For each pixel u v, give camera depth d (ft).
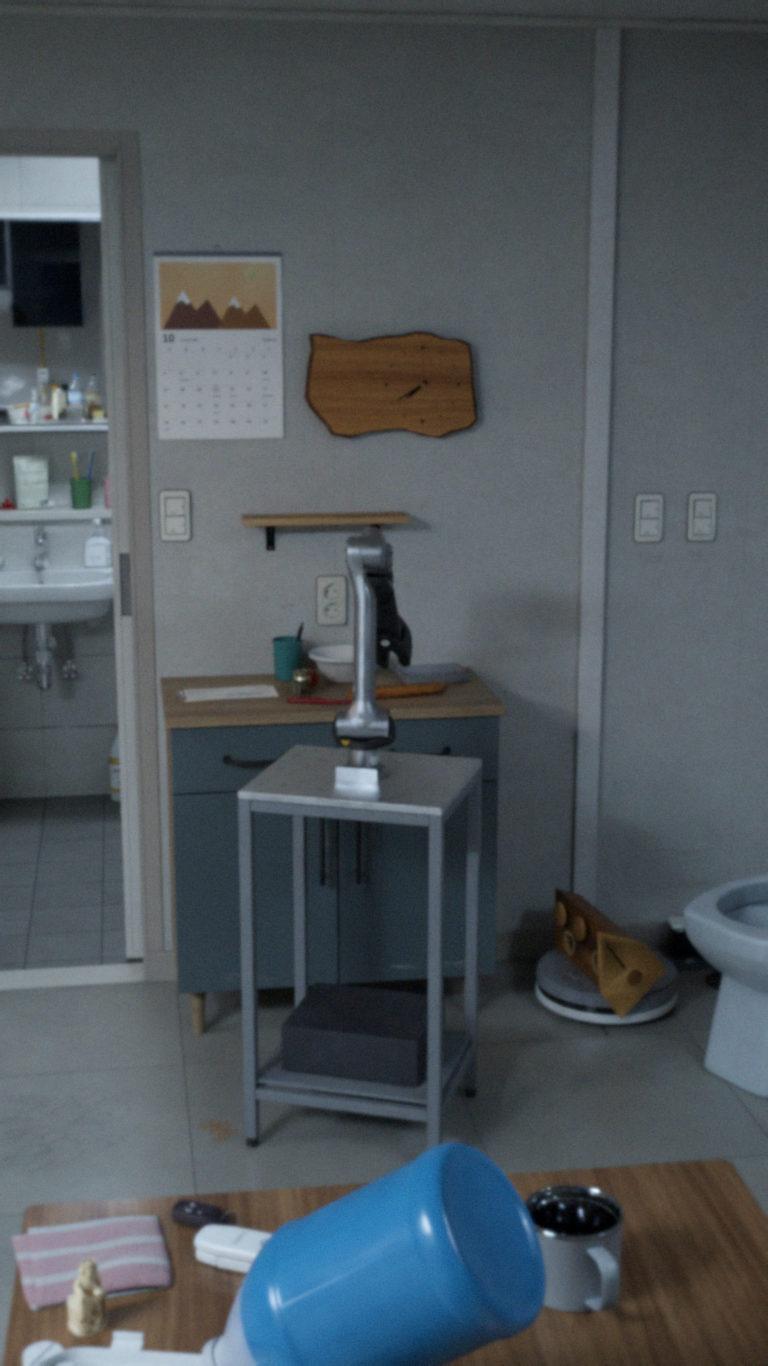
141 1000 13.973
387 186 13.240
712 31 13.364
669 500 14.153
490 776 13.031
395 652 12.487
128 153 12.877
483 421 13.764
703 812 14.824
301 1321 4.473
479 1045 13.154
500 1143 11.657
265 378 13.399
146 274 13.105
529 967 14.652
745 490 14.237
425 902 13.176
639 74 13.350
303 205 13.173
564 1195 5.859
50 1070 12.731
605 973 13.144
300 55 12.927
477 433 13.778
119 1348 5.115
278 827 12.857
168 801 13.801
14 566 18.769
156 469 13.443
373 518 13.459
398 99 13.109
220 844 12.816
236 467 13.537
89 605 17.854
